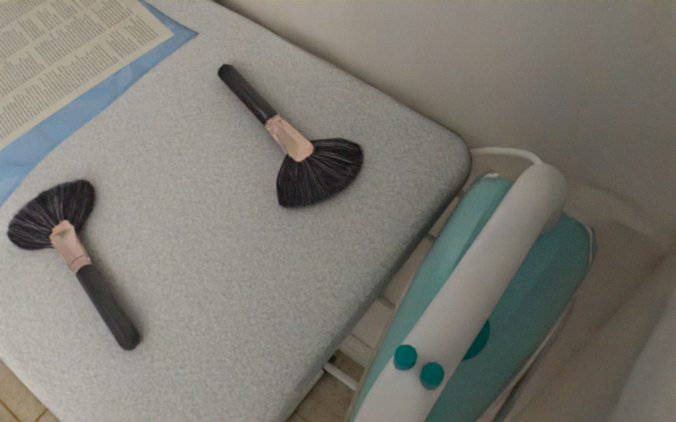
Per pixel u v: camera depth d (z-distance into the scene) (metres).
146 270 0.486
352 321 0.472
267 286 0.478
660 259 0.545
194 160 0.535
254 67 0.586
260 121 0.541
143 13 0.625
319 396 1.315
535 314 0.411
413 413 0.323
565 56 0.459
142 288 0.478
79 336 0.459
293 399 0.447
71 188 0.508
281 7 0.640
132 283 0.480
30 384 0.443
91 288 0.459
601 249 0.592
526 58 0.485
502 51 0.497
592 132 0.495
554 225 0.428
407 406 0.321
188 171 0.530
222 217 0.508
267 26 0.681
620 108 0.459
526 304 0.409
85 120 0.558
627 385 0.389
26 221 0.493
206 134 0.549
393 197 0.515
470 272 0.346
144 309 0.470
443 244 0.441
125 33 0.612
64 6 0.636
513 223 0.357
